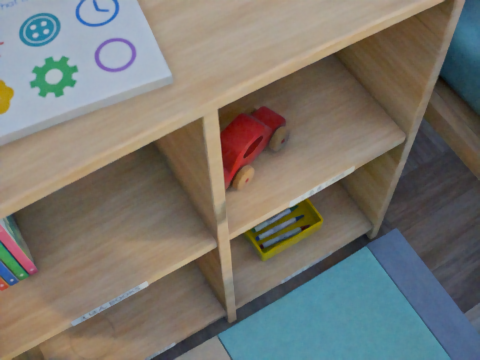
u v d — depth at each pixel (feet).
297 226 3.365
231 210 2.441
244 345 3.199
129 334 3.085
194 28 1.724
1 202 1.451
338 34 1.704
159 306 3.160
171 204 2.459
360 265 3.416
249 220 2.417
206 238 2.381
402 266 3.428
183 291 3.201
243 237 3.352
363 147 2.579
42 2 1.746
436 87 2.809
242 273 3.247
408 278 3.386
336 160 2.549
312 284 3.366
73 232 2.403
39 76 1.599
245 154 2.427
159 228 2.406
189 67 1.651
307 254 3.294
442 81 2.827
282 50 1.676
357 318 3.260
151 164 2.556
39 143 1.536
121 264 2.331
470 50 2.557
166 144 2.338
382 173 2.989
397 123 2.635
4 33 1.687
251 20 1.736
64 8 1.729
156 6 1.774
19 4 1.746
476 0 2.698
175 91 1.610
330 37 1.698
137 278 2.301
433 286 3.369
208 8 1.764
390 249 3.484
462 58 2.577
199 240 2.377
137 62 1.613
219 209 2.137
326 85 2.750
